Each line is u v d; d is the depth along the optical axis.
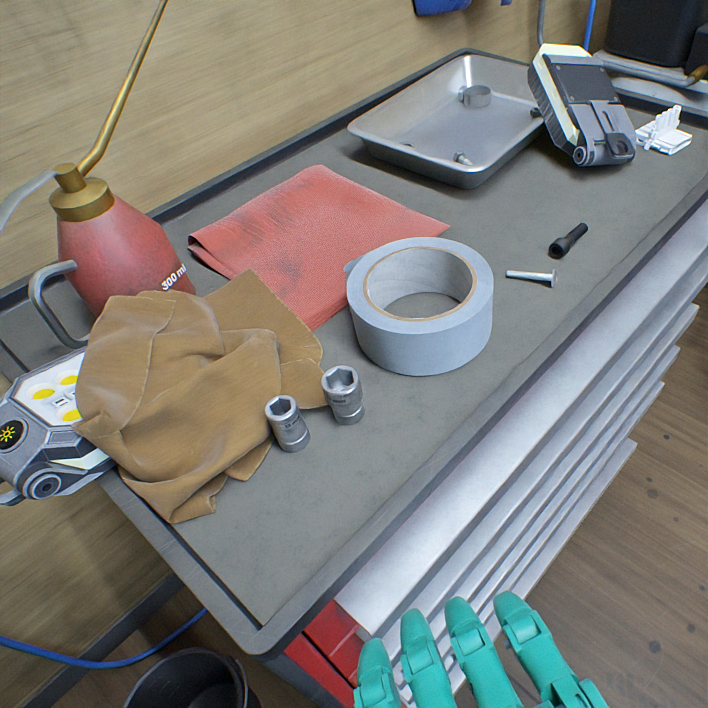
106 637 1.144
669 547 1.266
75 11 0.605
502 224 0.515
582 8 1.356
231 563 0.319
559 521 0.704
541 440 0.407
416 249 0.424
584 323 0.418
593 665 1.119
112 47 0.648
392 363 0.396
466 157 0.592
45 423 0.315
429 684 0.189
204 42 0.724
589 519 1.319
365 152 0.613
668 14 1.112
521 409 0.421
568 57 0.550
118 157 0.713
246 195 0.569
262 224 0.514
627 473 1.392
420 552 0.353
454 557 0.433
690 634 1.147
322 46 0.859
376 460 0.358
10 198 0.342
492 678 0.182
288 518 0.335
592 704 0.159
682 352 1.638
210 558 0.322
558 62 0.541
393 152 0.570
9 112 0.605
